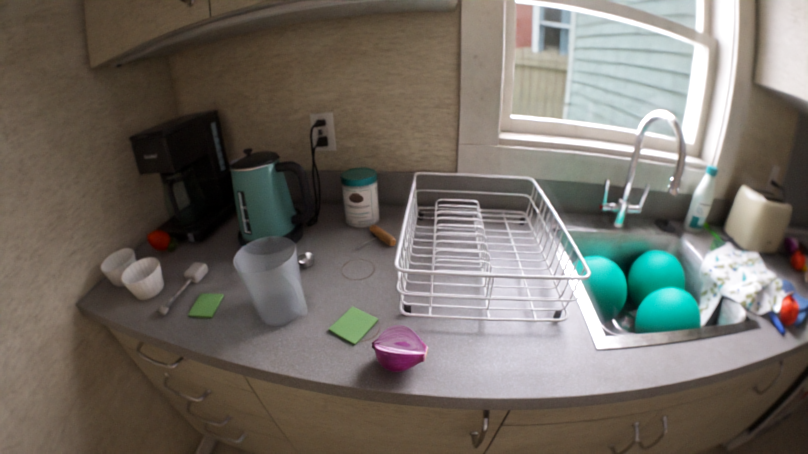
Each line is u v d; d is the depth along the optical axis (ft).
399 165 2.930
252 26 2.121
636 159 2.212
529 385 1.326
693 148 2.438
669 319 1.636
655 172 2.419
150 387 2.532
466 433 1.784
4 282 1.088
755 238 1.805
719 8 1.544
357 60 2.479
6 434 0.754
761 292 1.341
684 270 2.209
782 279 1.489
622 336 1.474
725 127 1.965
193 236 2.504
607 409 1.502
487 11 2.058
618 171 2.509
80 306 1.752
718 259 1.847
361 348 1.600
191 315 1.765
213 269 2.225
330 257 2.337
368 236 2.577
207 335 1.648
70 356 1.630
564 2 2.099
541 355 1.471
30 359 1.219
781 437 1.607
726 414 1.582
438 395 1.334
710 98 2.104
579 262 2.248
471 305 1.844
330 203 3.149
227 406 2.237
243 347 1.588
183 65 2.647
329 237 2.584
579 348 1.471
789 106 1.505
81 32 1.476
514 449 1.887
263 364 1.495
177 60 2.621
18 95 1.069
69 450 1.318
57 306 1.577
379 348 1.407
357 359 1.537
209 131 2.585
